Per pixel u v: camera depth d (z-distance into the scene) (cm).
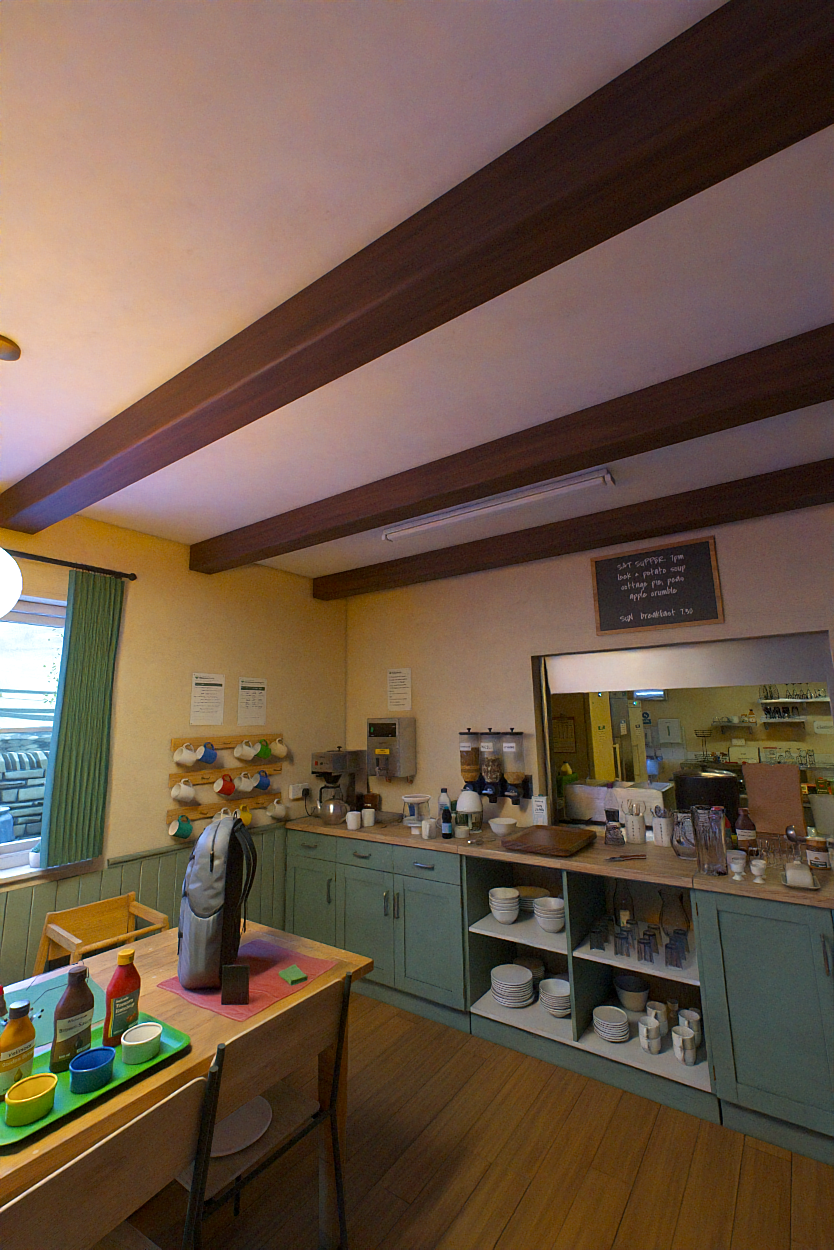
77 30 81.4
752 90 77.3
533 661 332.8
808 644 263.4
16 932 228.6
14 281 127.1
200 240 117.3
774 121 81.4
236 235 116.3
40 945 226.0
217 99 90.8
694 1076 210.3
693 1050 217.1
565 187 91.6
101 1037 136.8
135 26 81.0
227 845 167.8
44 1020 145.9
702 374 164.0
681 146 84.7
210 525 287.6
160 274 126.0
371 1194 177.0
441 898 279.7
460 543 326.0
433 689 368.7
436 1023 275.1
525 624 335.7
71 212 110.3
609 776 491.4
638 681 309.2
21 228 113.6
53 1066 123.1
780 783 289.4
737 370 158.4
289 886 342.3
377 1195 176.6
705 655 288.7
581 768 468.3
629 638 298.2
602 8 80.1
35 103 90.8
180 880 289.5
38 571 252.5
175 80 88.0
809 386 149.0
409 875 291.9
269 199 108.4
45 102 90.7
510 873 314.3
